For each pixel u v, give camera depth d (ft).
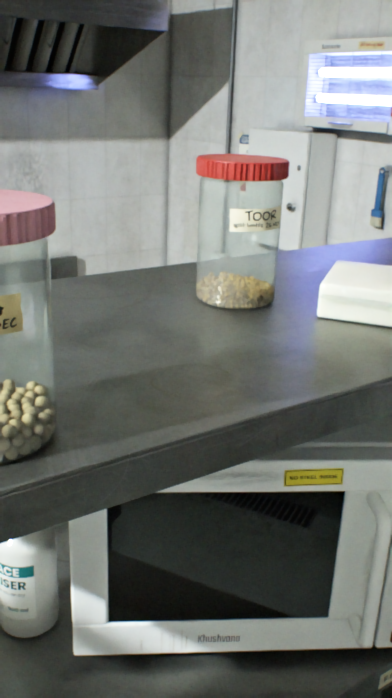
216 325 2.362
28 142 10.376
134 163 11.500
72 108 10.594
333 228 8.814
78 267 11.528
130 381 1.884
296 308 2.585
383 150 7.928
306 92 8.258
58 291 2.678
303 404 1.802
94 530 2.285
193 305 2.572
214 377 1.933
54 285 2.756
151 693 2.396
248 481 2.258
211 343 2.192
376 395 1.973
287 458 2.256
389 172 7.890
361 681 2.482
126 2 7.889
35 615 2.578
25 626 2.585
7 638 2.608
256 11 9.324
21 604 2.545
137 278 2.906
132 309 2.497
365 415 1.973
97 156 11.083
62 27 9.133
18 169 10.421
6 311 1.328
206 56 10.430
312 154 8.339
